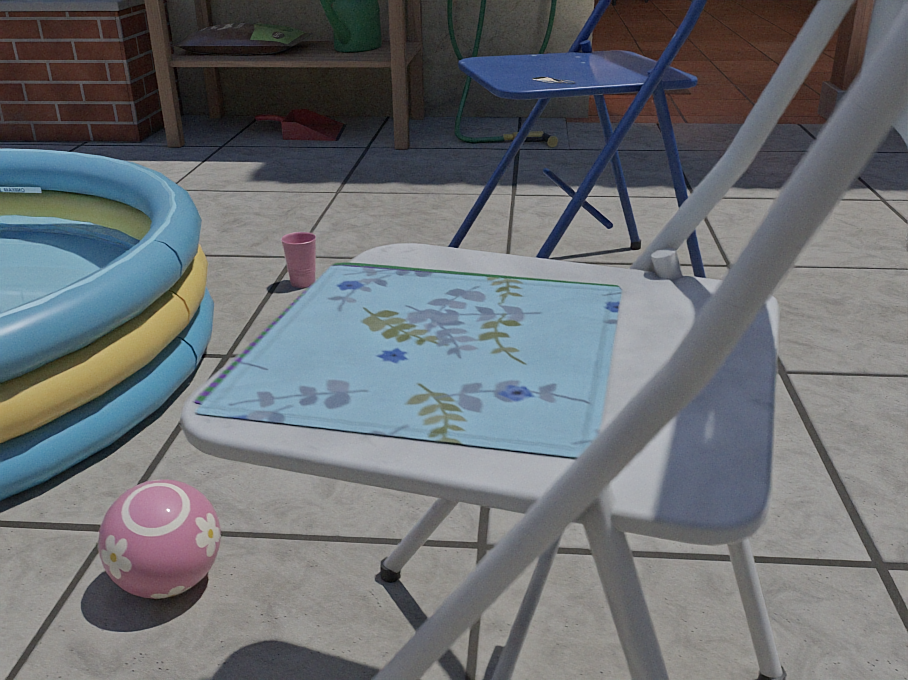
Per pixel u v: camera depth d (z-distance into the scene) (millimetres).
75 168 1903
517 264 810
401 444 548
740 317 393
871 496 1237
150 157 2903
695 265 1744
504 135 2998
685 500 494
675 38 1519
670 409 423
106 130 3062
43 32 2930
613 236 2180
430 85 3313
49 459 1254
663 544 1154
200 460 1340
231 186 2599
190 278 1553
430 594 1077
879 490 1249
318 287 763
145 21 3085
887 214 2301
